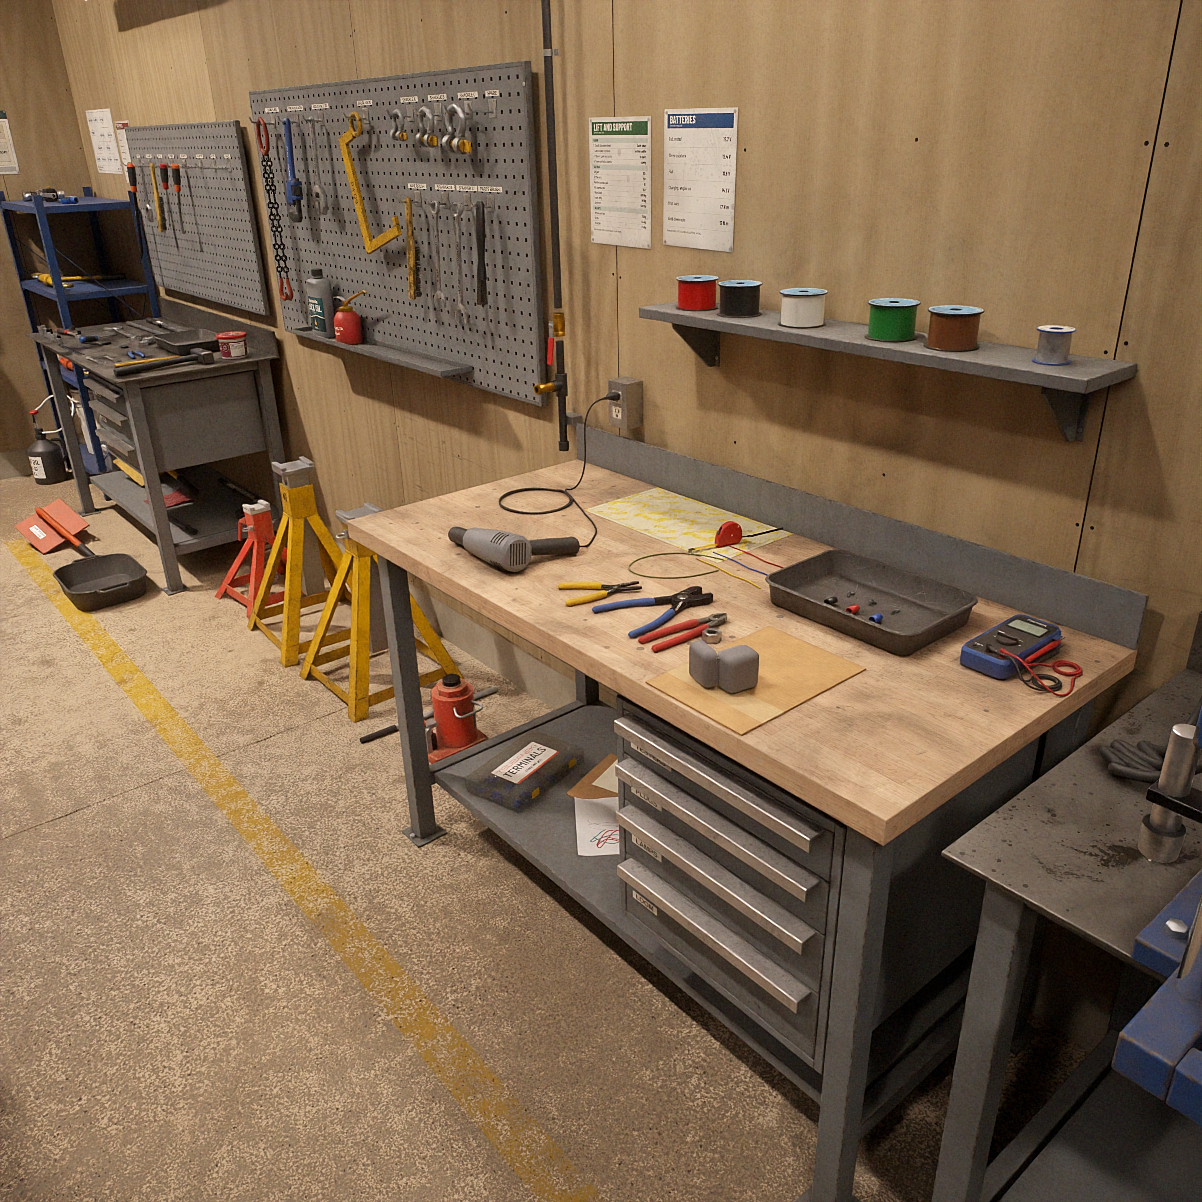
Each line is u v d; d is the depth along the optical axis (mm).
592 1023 2126
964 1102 1392
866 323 1946
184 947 2356
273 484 4682
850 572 1973
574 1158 1848
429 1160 1852
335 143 3251
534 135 2512
